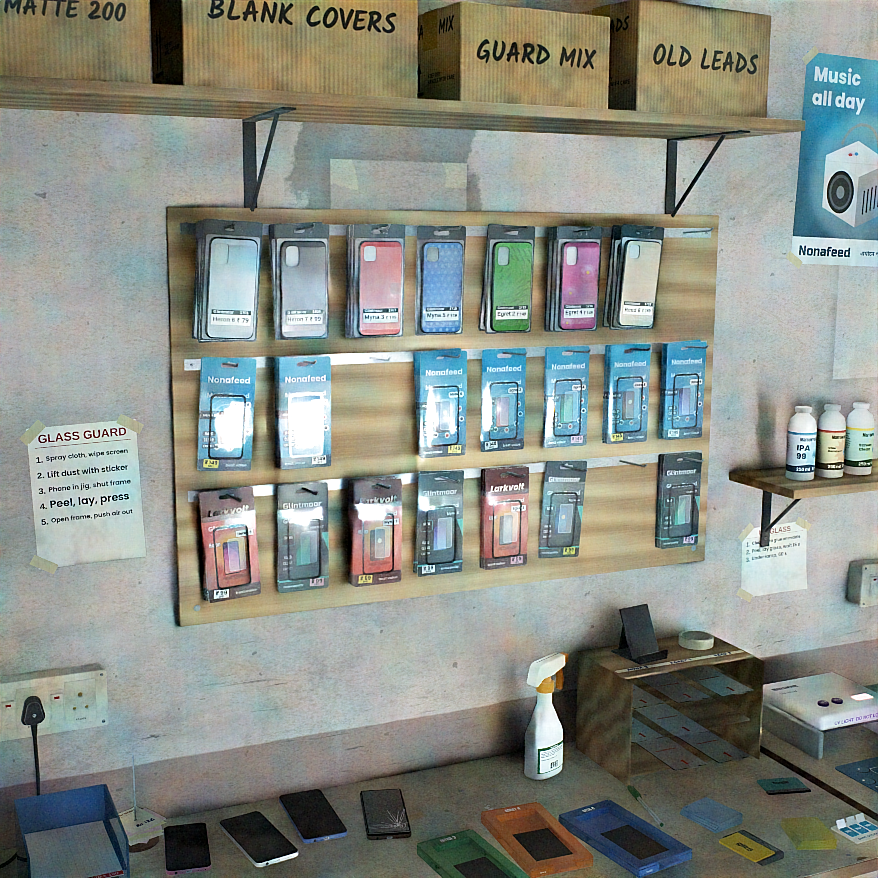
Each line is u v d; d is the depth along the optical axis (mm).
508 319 2181
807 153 2459
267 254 2015
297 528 2090
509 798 2174
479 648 2315
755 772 2286
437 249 2125
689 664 2287
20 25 1602
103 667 2019
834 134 2480
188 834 2016
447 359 2159
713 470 2482
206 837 2007
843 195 2512
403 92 1840
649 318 2285
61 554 1961
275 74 1751
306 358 2029
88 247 1908
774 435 2534
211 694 2105
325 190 2054
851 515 2657
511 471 2236
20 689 1920
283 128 2008
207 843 1988
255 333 1967
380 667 2233
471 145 2152
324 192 2054
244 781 2155
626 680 2204
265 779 2171
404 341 2140
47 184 1869
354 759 2239
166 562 2036
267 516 2084
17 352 1888
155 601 2039
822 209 2495
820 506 2616
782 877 1911
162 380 1988
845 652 2710
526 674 2368
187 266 1963
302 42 1760
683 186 2349
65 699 1952
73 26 1628
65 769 2018
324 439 2066
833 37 2444
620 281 2253
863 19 2468
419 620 2252
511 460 2266
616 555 2397
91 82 1627
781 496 2567
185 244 1956
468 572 2264
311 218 2037
